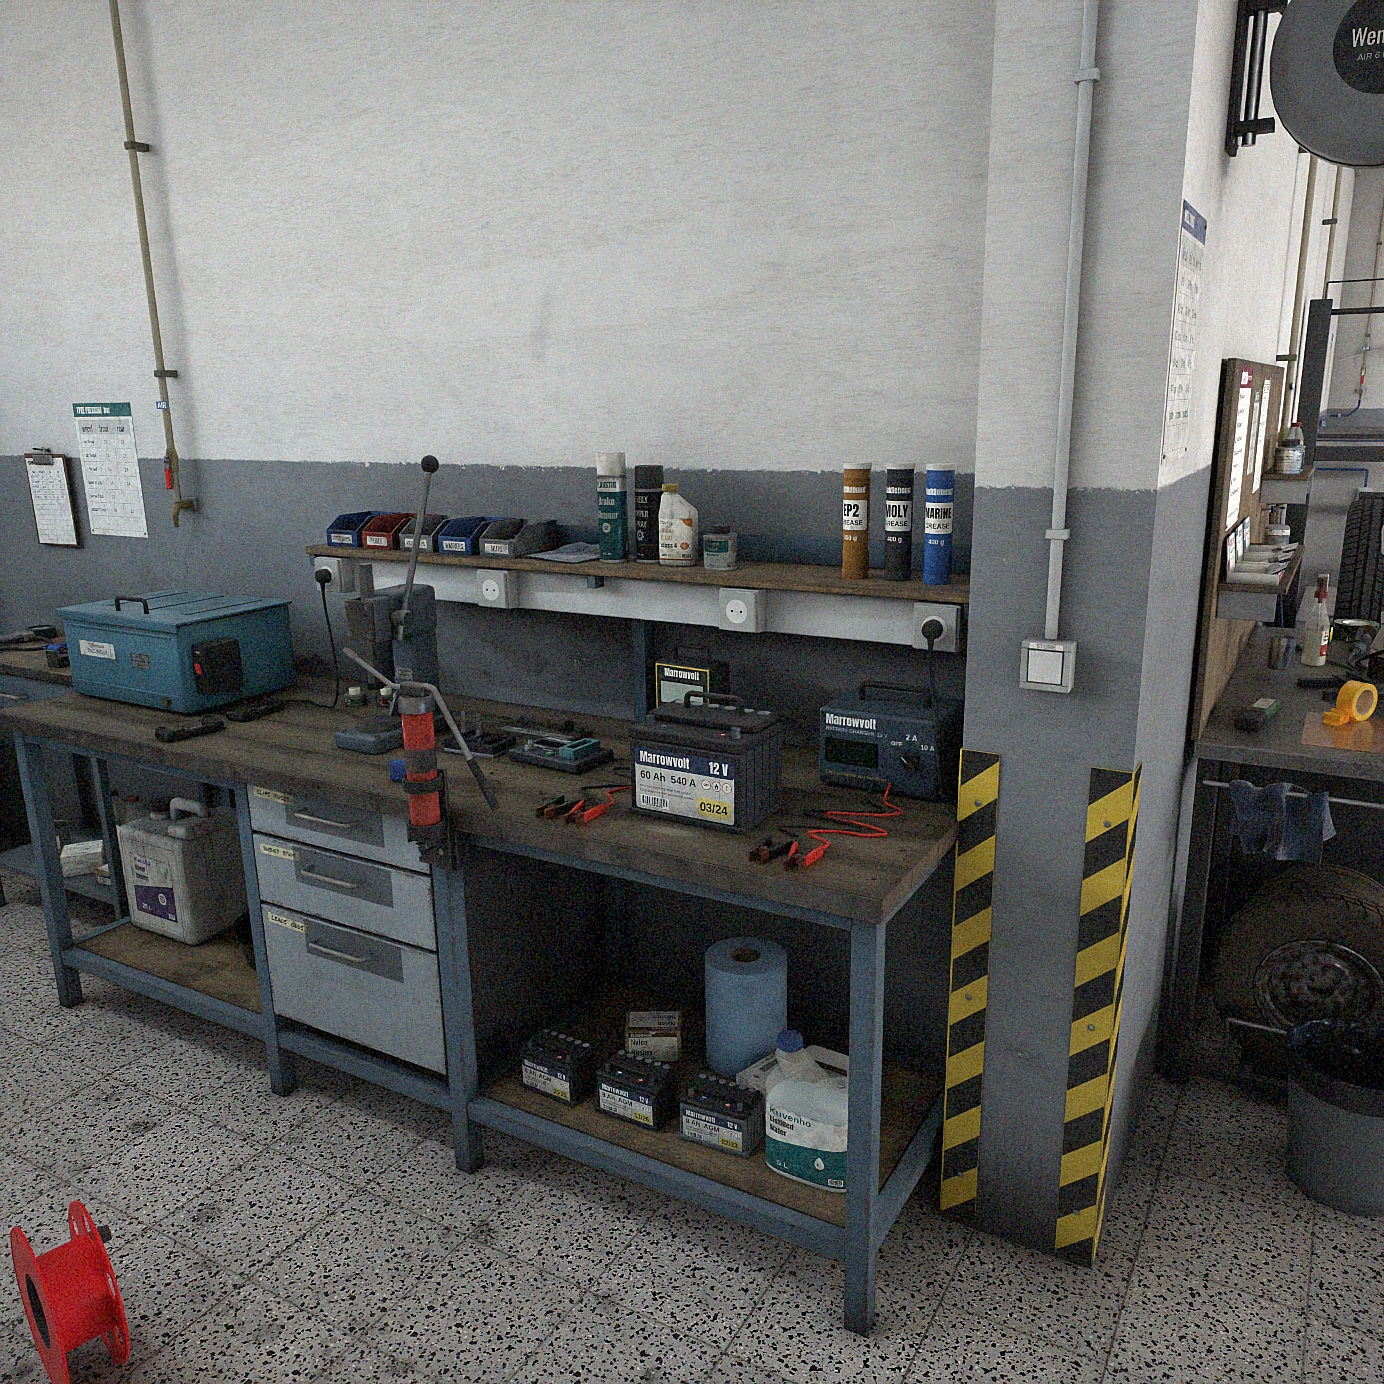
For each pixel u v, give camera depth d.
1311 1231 2.311
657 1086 2.362
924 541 2.200
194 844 3.155
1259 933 2.717
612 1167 2.298
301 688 3.214
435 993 2.438
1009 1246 2.283
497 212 2.708
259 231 3.105
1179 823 2.712
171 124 3.180
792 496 2.493
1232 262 2.377
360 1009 2.578
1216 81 1.904
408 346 2.936
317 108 2.908
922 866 1.975
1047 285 1.856
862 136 2.244
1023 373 1.906
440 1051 2.473
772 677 2.621
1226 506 2.537
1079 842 2.039
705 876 1.971
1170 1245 2.279
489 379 2.831
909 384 2.308
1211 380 2.294
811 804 2.237
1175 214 1.742
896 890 1.866
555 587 2.623
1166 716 2.273
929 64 2.152
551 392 2.747
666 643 2.745
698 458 2.588
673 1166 2.263
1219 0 1.834
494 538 2.739
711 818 2.115
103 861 3.770
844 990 2.716
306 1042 2.722
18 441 3.880
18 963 3.514
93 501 3.744
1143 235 1.770
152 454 3.543
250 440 3.309
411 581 2.597
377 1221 2.382
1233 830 2.552
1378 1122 2.270
